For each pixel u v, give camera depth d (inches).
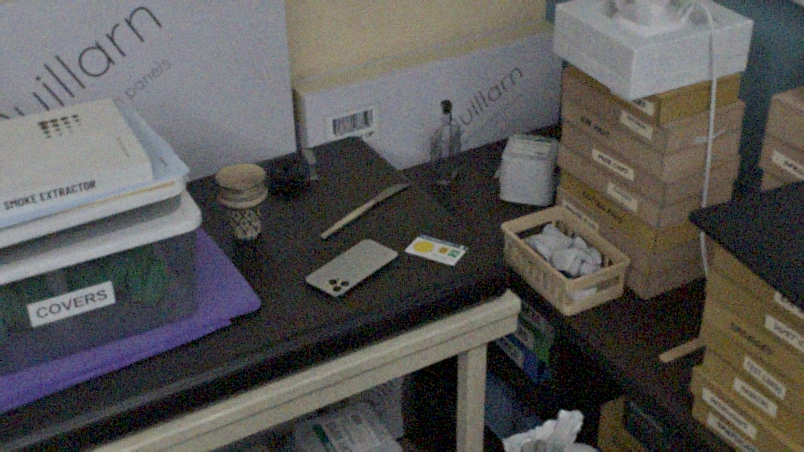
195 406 57.39
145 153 54.83
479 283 64.30
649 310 67.28
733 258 52.07
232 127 76.05
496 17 88.19
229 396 58.34
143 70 70.51
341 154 76.80
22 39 65.43
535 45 86.35
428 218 69.43
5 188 52.07
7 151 55.24
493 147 85.49
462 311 65.43
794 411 51.72
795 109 59.48
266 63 75.01
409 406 99.37
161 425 57.35
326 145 77.98
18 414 54.32
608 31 60.71
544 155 76.19
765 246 50.85
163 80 71.58
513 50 85.41
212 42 72.11
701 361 63.06
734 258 52.00
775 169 62.16
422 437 96.62
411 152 84.99
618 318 66.64
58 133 56.83
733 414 55.46
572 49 64.06
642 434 65.76
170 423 57.47
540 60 87.39
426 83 82.49
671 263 67.45
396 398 97.91
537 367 76.52
